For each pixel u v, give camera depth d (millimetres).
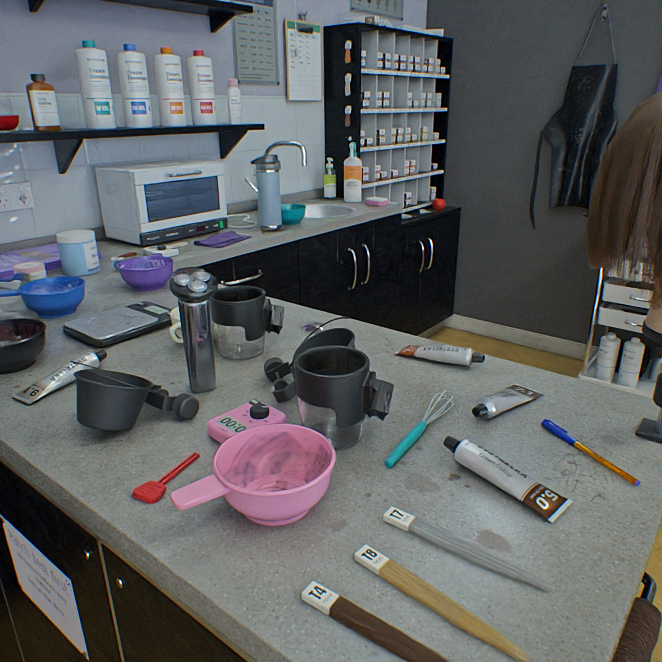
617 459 694
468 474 669
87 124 1646
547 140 2895
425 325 3225
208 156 2163
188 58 1860
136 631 642
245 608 492
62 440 744
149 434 756
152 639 618
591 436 743
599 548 555
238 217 2241
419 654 443
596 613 485
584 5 2621
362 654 450
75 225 1816
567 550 553
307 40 2409
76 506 643
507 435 747
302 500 562
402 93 2804
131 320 1102
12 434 759
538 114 2885
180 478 666
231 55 2146
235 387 881
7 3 1534
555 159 2867
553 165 2879
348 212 2425
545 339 3200
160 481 653
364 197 2801
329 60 2521
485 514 603
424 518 598
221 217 1968
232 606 495
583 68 2676
